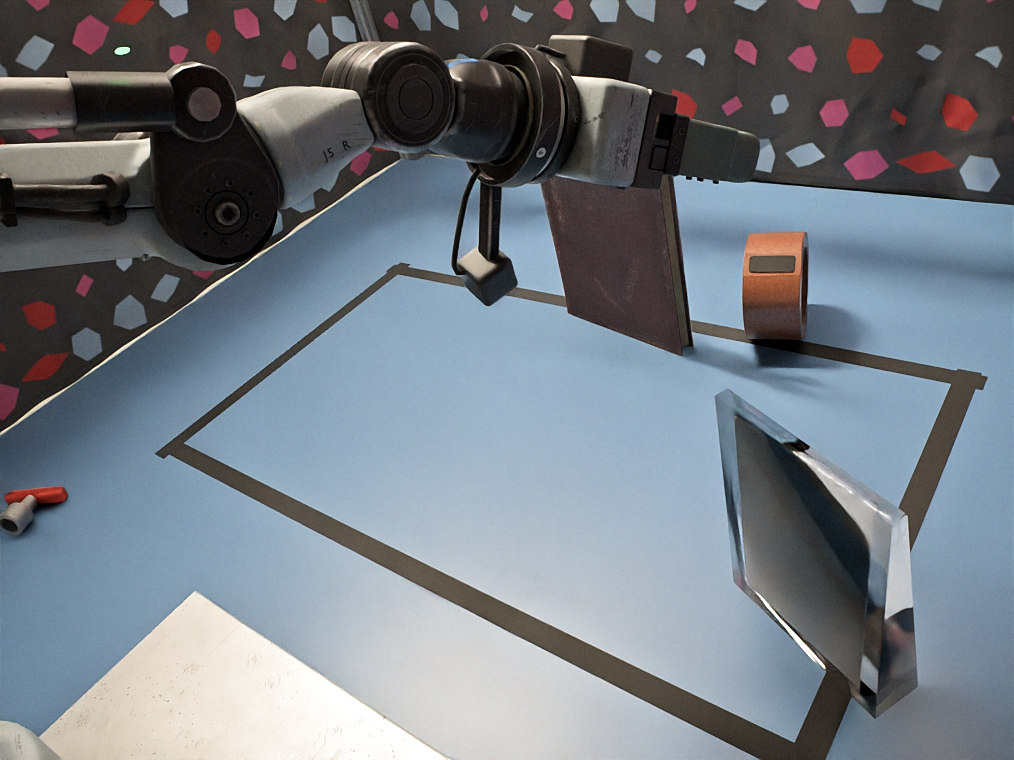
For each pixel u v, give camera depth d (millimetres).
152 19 1022
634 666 547
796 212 962
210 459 842
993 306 749
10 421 992
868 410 683
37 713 629
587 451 722
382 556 679
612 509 662
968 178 887
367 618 631
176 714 577
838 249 881
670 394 757
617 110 394
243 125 294
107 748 566
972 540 561
